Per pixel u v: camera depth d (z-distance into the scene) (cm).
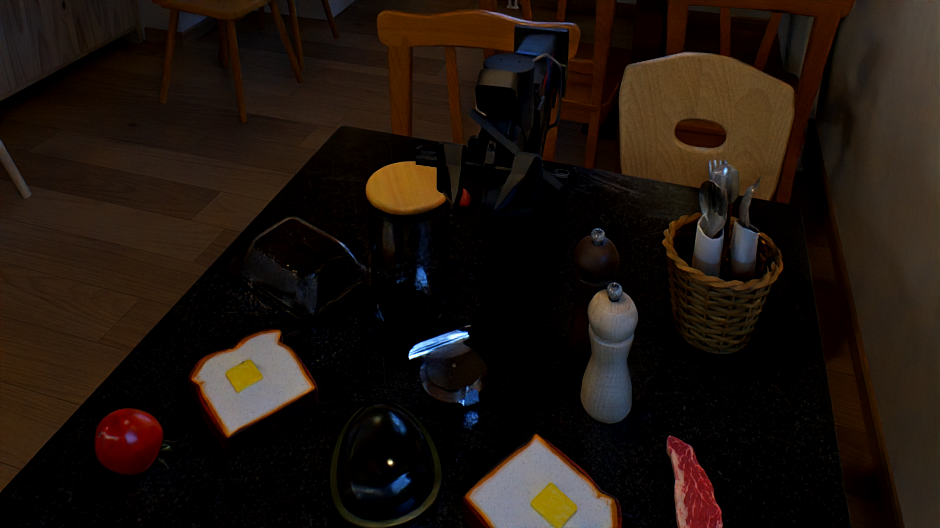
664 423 84.7
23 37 302.6
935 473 131.7
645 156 152.2
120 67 340.6
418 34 162.9
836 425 171.7
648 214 119.1
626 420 85.0
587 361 92.5
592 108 213.6
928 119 154.3
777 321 98.7
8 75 298.0
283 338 96.0
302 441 82.7
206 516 75.4
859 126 211.6
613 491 77.5
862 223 196.9
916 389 144.9
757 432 83.8
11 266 220.5
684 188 125.5
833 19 179.3
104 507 76.4
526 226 102.3
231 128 290.9
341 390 88.7
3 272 218.2
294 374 87.9
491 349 94.2
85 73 335.2
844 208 218.8
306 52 354.9
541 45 115.3
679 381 89.9
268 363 89.4
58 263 221.4
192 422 85.0
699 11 383.2
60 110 304.6
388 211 89.6
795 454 81.5
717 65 145.2
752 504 76.5
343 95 315.4
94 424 85.0
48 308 205.1
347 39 368.8
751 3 182.2
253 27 382.9
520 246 105.9
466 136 284.9
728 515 75.4
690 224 98.6
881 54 196.8
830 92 258.2
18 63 301.7
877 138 191.4
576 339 93.3
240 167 266.3
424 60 346.6
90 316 202.2
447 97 313.5
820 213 242.2
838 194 228.5
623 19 392.0
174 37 301.6
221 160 270.4
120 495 77.5
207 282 105.3
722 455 81.3
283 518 75.1
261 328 97.5
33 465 80.7
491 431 83.7
